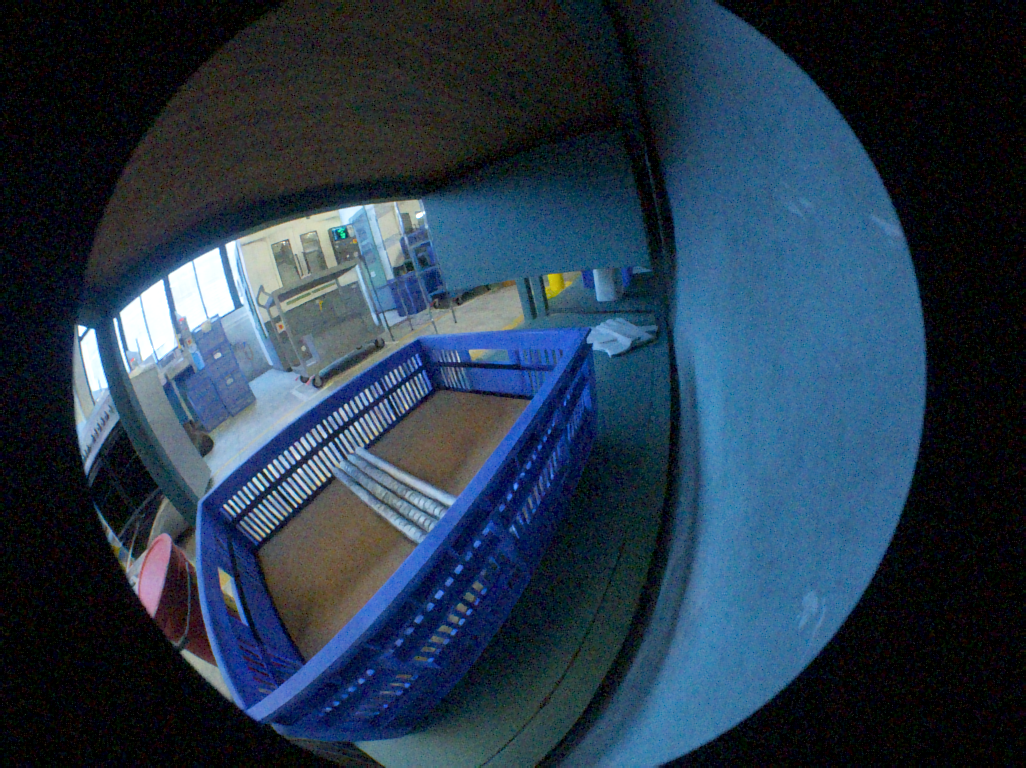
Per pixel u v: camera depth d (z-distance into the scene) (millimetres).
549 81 232
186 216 138
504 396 532
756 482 74
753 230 75
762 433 79
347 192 452
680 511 253
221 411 1860
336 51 72
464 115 317
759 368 90
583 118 378
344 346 1860
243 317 3398
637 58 122
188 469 633
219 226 230
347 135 253
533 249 595
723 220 117
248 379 3576
